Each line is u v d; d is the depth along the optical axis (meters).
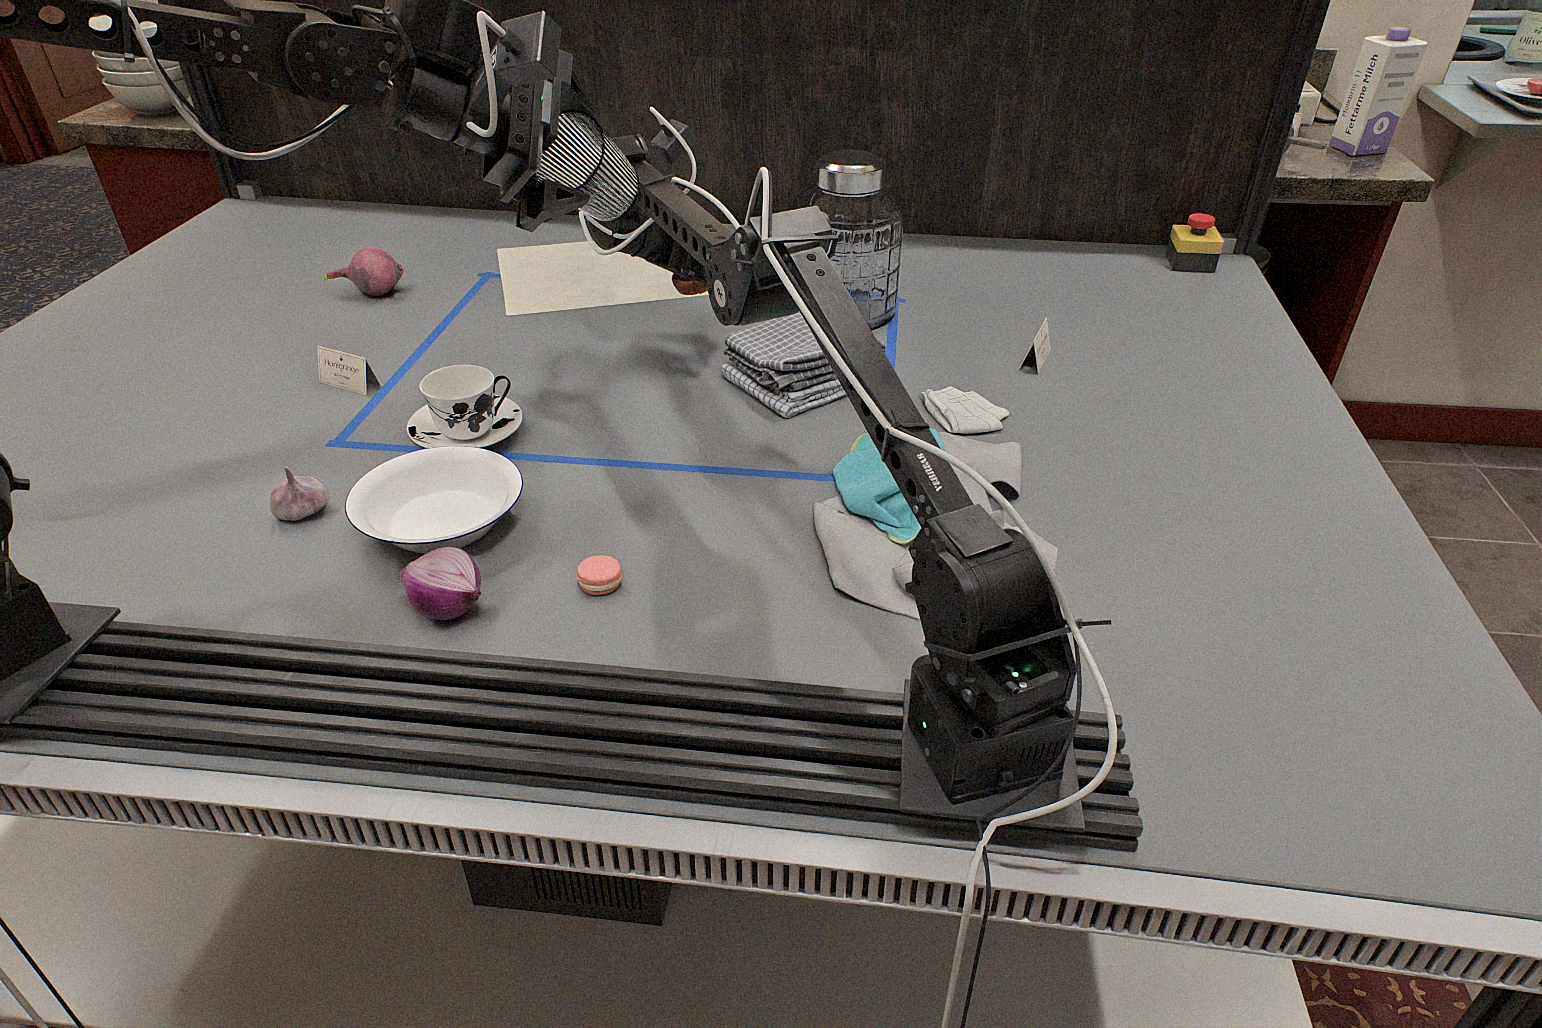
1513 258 2.529
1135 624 1.012
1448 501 2.605
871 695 0.891
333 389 1.372
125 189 2.117
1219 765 0.873
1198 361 1.454
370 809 0.833
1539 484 2.667
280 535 1.117
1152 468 1.235
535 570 1.072
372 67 0.819
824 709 0.878
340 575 1.063
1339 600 1.044
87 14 0.724
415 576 0.976
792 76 1.708
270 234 1.800
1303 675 0.959
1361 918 0.765
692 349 1.475
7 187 4.303
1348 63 2.314
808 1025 1.288
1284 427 1.312
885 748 0.844
